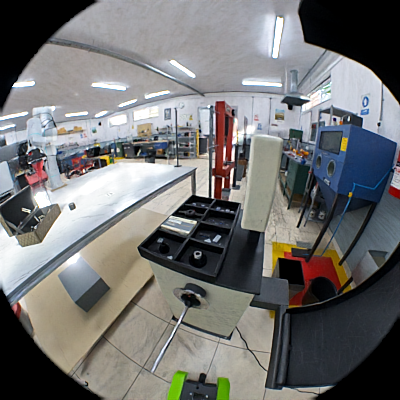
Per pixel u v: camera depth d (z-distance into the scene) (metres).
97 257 1.072
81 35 0.707
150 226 1.587
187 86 3.784
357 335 0.135
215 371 0.512
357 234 0.982
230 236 0.560
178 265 0.431
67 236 0.421
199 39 1.515
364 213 0.983
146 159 4.878
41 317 0.387
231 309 0.486
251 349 0.637
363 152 0.704
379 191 0.730
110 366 0.420
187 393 0.290
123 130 7.306
